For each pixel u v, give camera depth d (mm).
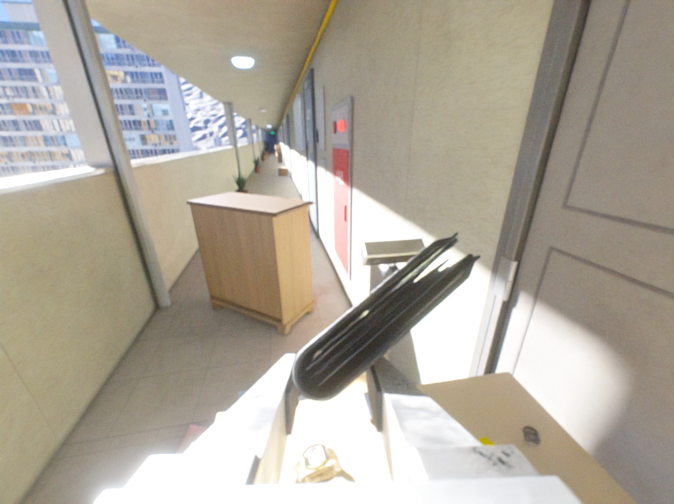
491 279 754
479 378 598
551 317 609
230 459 65
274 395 100
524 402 543
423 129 1052
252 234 1954
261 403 95
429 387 578
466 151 826
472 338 875
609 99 470
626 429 488
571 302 563
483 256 794
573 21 498
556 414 618
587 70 499
